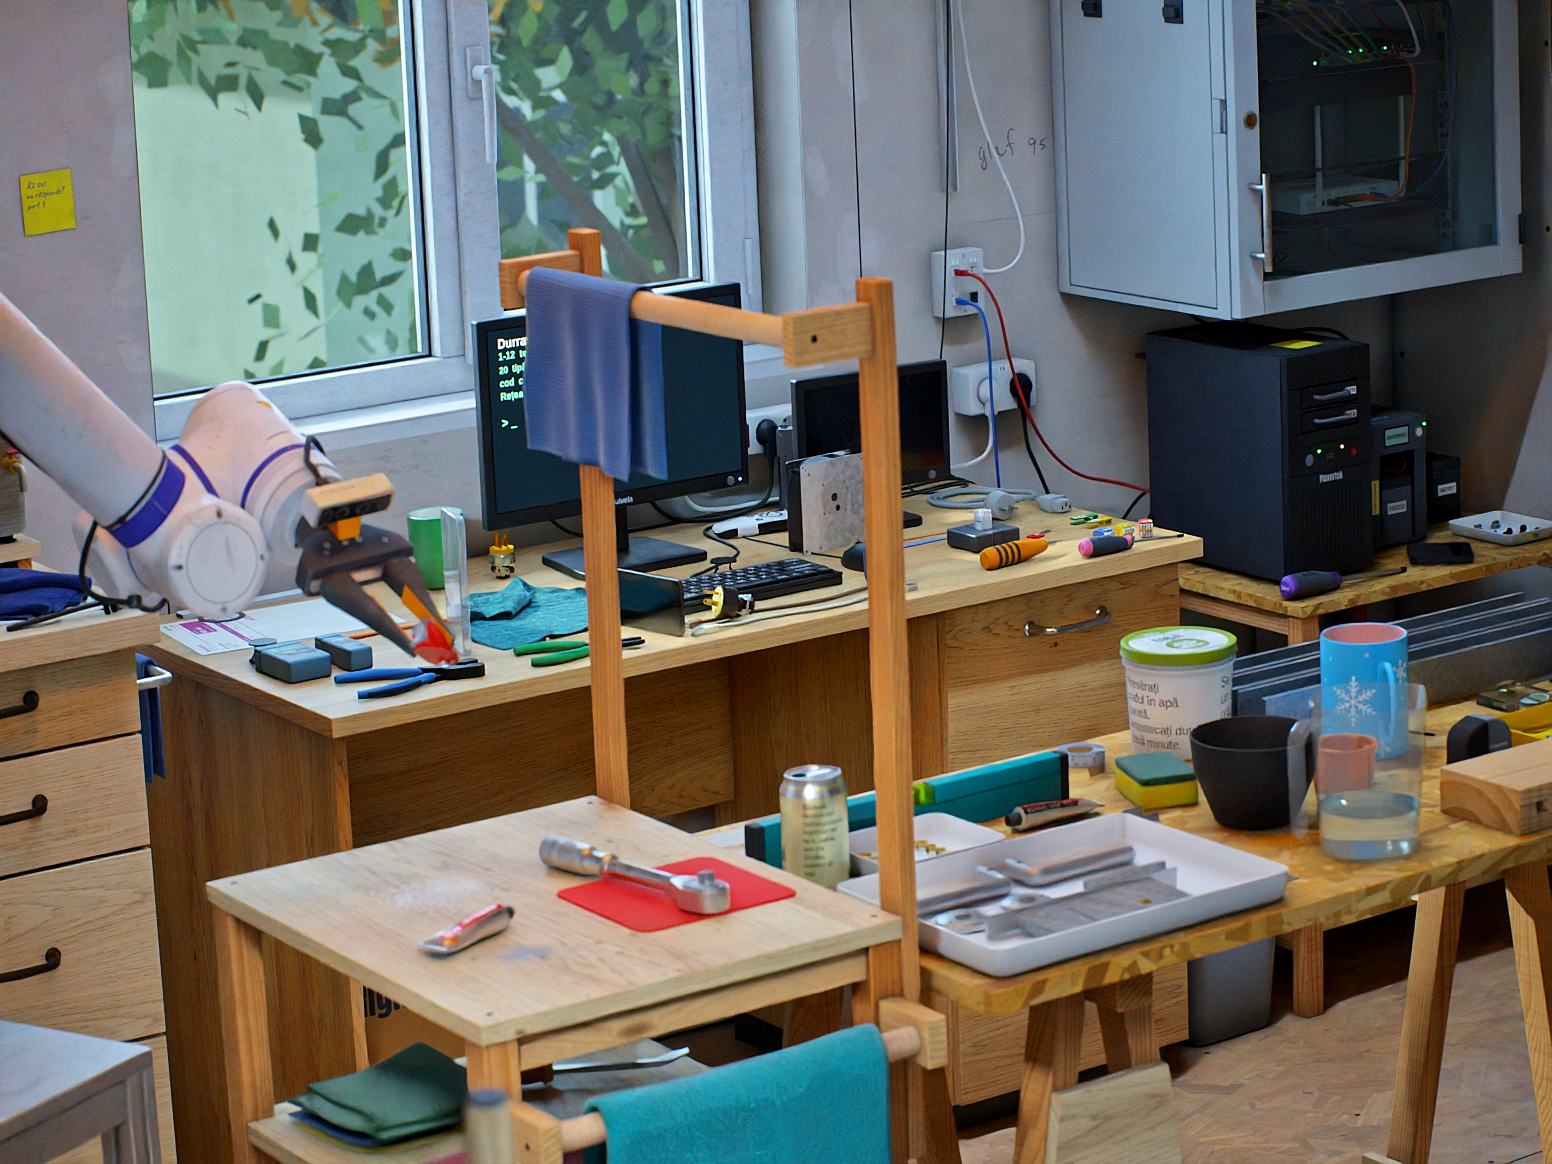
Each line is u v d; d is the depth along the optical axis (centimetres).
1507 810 398.9
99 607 483.0
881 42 606.5
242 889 380.2
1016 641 552.2
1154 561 560.5
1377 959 628.6
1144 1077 381.7
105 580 378.4
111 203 538.3
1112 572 556.4
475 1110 208.5
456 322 585.6
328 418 572.1
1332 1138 553.5
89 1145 487.5
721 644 520.9
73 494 361.7
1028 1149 379.6
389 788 563.6
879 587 357.7
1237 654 663.6
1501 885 662.4
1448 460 640.5
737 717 593.5
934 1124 420.5
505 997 345.2
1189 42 595.7
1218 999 592.8
